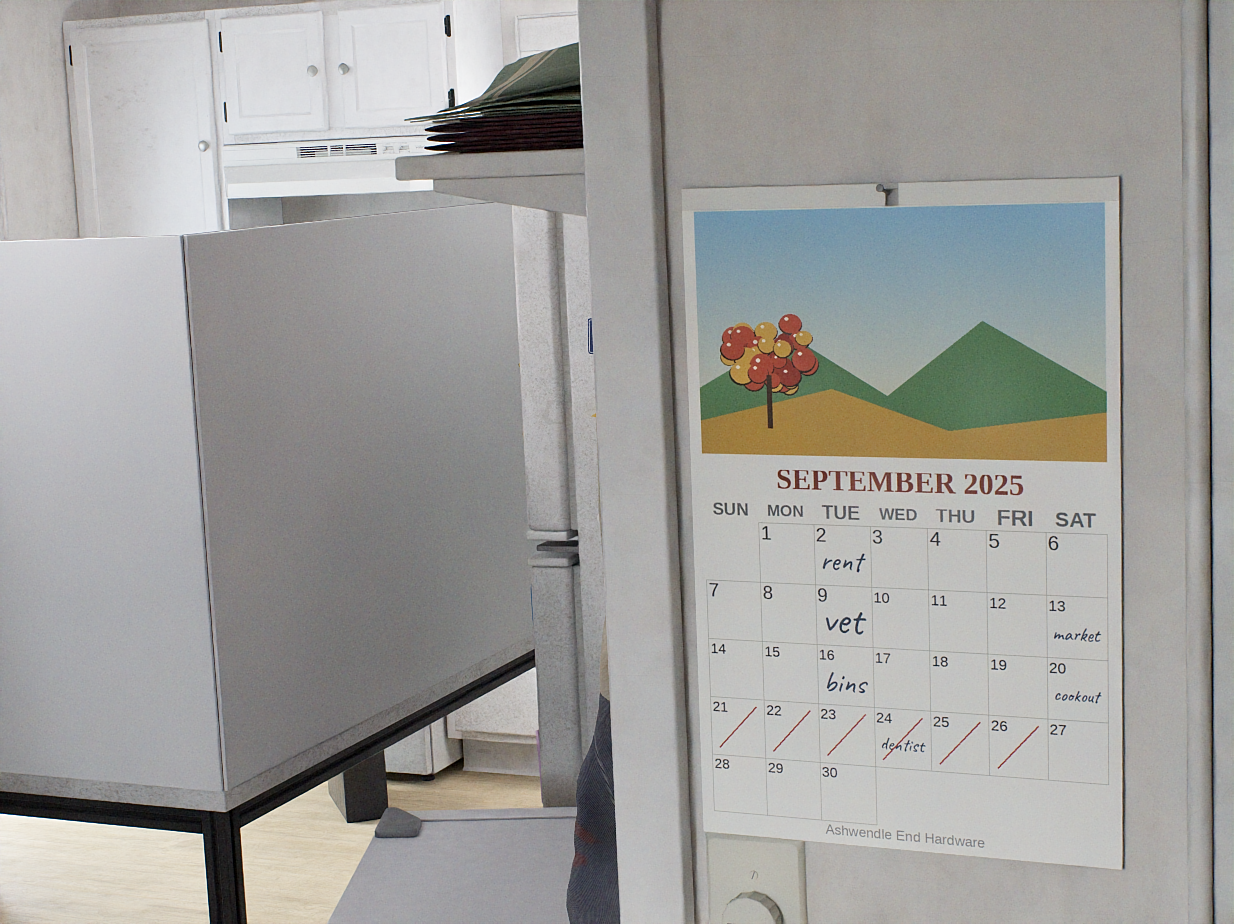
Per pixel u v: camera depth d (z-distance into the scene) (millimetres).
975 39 1359
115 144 6640
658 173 1442
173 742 3070
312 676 3252
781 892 1492
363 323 3370
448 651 3640
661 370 1455
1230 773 1348
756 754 1485
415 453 3526
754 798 1490
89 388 3035
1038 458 1379
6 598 3148
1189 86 1286
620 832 1517
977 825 1432
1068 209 1348
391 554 3461
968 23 1359
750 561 1465
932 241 1384
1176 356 1341
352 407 3344
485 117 1698
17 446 3099
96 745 3124
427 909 2626
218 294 3012
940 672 1425
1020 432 1381
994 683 1412
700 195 1440
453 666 3657
